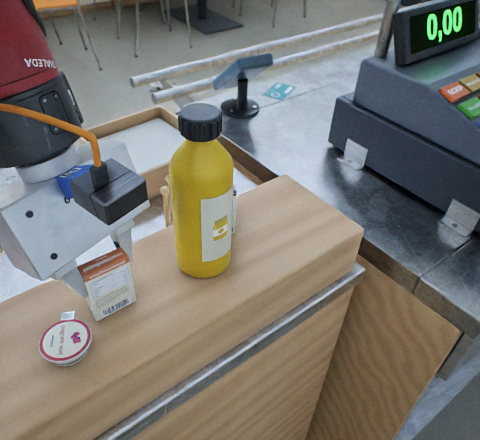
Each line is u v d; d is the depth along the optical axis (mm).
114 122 844
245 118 990
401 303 707
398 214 762
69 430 428
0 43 315
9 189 386
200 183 431
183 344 472
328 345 788
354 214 757
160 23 4091
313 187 810
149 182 739
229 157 450
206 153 427
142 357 446
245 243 573
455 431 1393
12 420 395
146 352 450
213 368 534
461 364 731
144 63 3405
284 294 559
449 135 709
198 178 428
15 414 399
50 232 381
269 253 561
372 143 825
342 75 1185
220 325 500
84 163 396
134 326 473
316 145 918
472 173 693
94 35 3802
